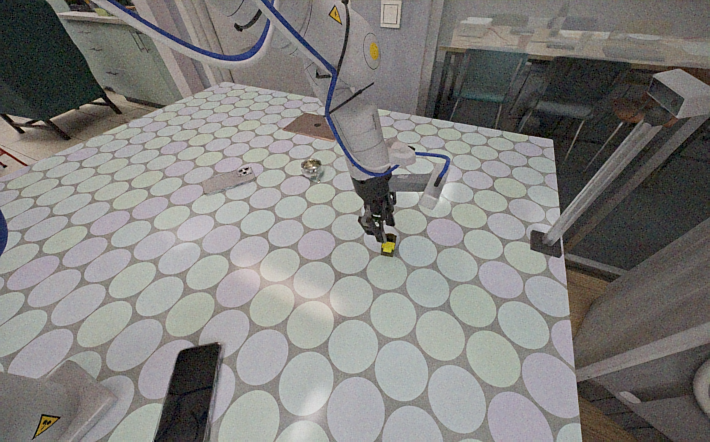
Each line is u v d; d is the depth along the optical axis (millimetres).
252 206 686
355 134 364
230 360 425
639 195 1848
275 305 490
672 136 891
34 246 604
